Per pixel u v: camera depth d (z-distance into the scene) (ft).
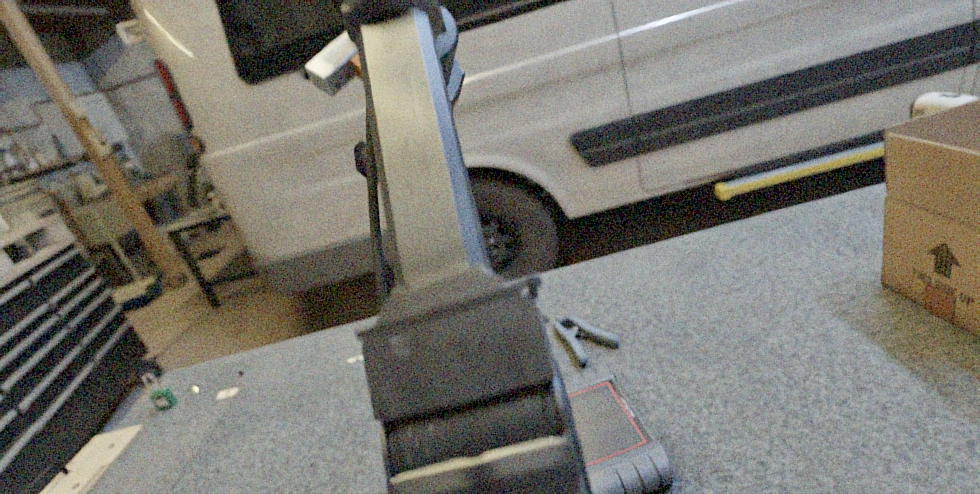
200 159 7.444
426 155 0.775
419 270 0.718
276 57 6.801
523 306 0.685
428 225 0.737
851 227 3.388
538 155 7.337
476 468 0.650
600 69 6.861
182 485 2.869
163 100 19.201
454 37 1.179
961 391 2.076
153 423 3.590
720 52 6.814
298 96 6.956
